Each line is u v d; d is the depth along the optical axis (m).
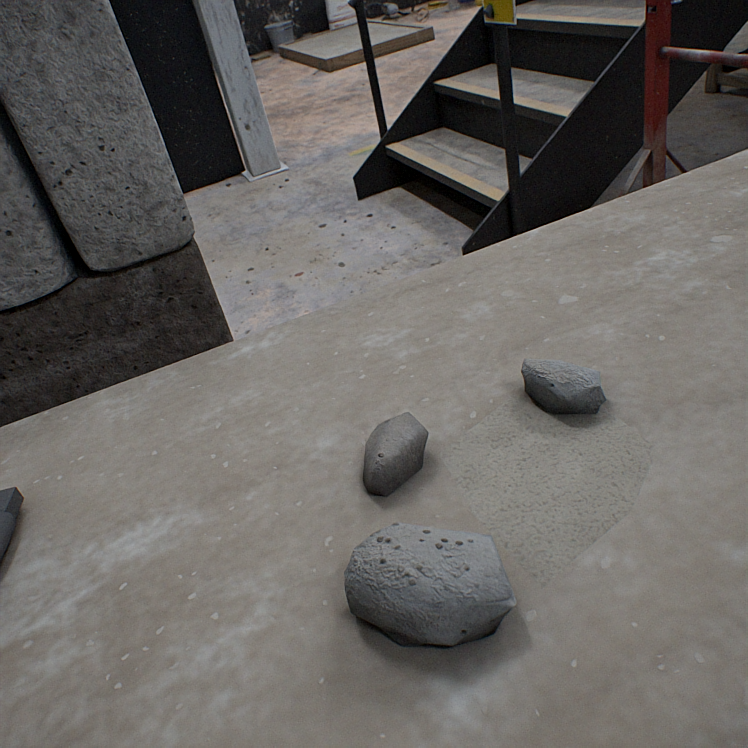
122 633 0.325
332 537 0.346
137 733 0.282
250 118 3.350
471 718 0.257
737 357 0.393
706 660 0.257
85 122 0.536
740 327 0.414
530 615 0.287
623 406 0.379
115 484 0.420
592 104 2.027
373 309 0.531
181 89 3.327
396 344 0.482
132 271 0.608
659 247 0.513
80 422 0.488
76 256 0.658
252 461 0.410
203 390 0.487
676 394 0.378
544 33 2.456
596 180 2.155
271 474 0.396
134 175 0.566
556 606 0.288
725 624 0.266
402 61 5.118
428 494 0.356
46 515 0.410
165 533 0.375
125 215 0.578
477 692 0.265
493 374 0.429
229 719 0.278
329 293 2.265
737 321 0.420
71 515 0.405
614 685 0.256
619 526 0.314
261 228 2.898
